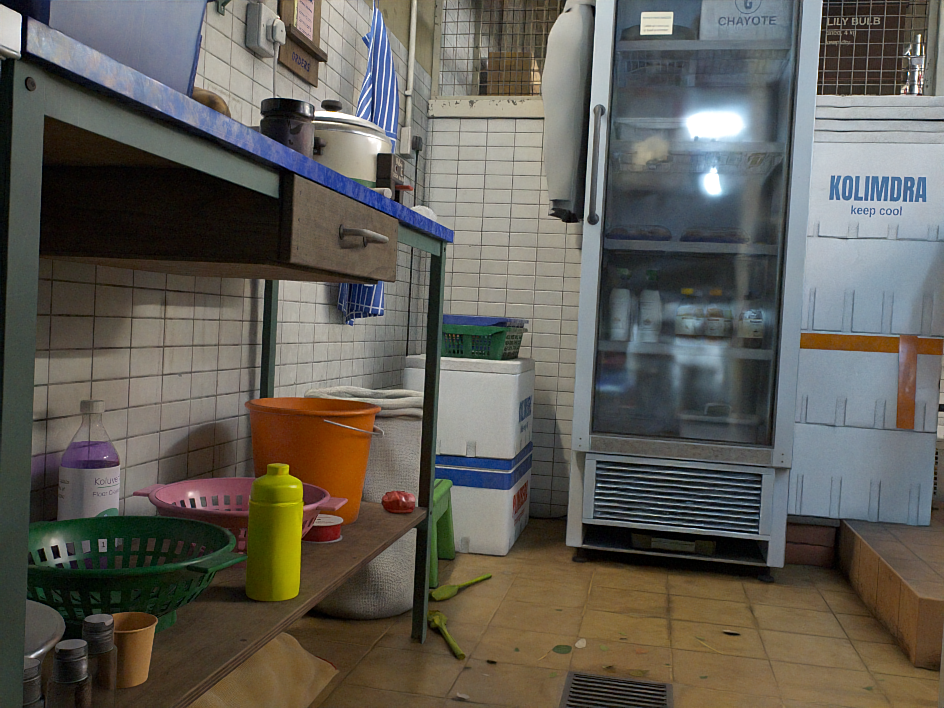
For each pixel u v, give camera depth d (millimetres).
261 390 1932
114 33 744
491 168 3146
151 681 925
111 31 740
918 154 2568
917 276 2578
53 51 624
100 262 1212
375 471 1950
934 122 2564
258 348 1943
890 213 2585
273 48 1830
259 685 1280
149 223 1078
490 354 2651
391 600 1972
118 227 1086
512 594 2221
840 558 2619
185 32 845
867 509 2620
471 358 2667
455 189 3173
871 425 2608
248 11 1795
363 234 1197
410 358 2608
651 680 1718
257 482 1208
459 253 3176
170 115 775
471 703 1570
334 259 1183
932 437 2581
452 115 3154
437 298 1850
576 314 3099
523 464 2822
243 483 1540
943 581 1991
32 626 877
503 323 2631
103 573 958
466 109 3143
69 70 642
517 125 3124
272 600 1201
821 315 2630
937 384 2574
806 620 2139
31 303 636
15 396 625
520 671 1728
